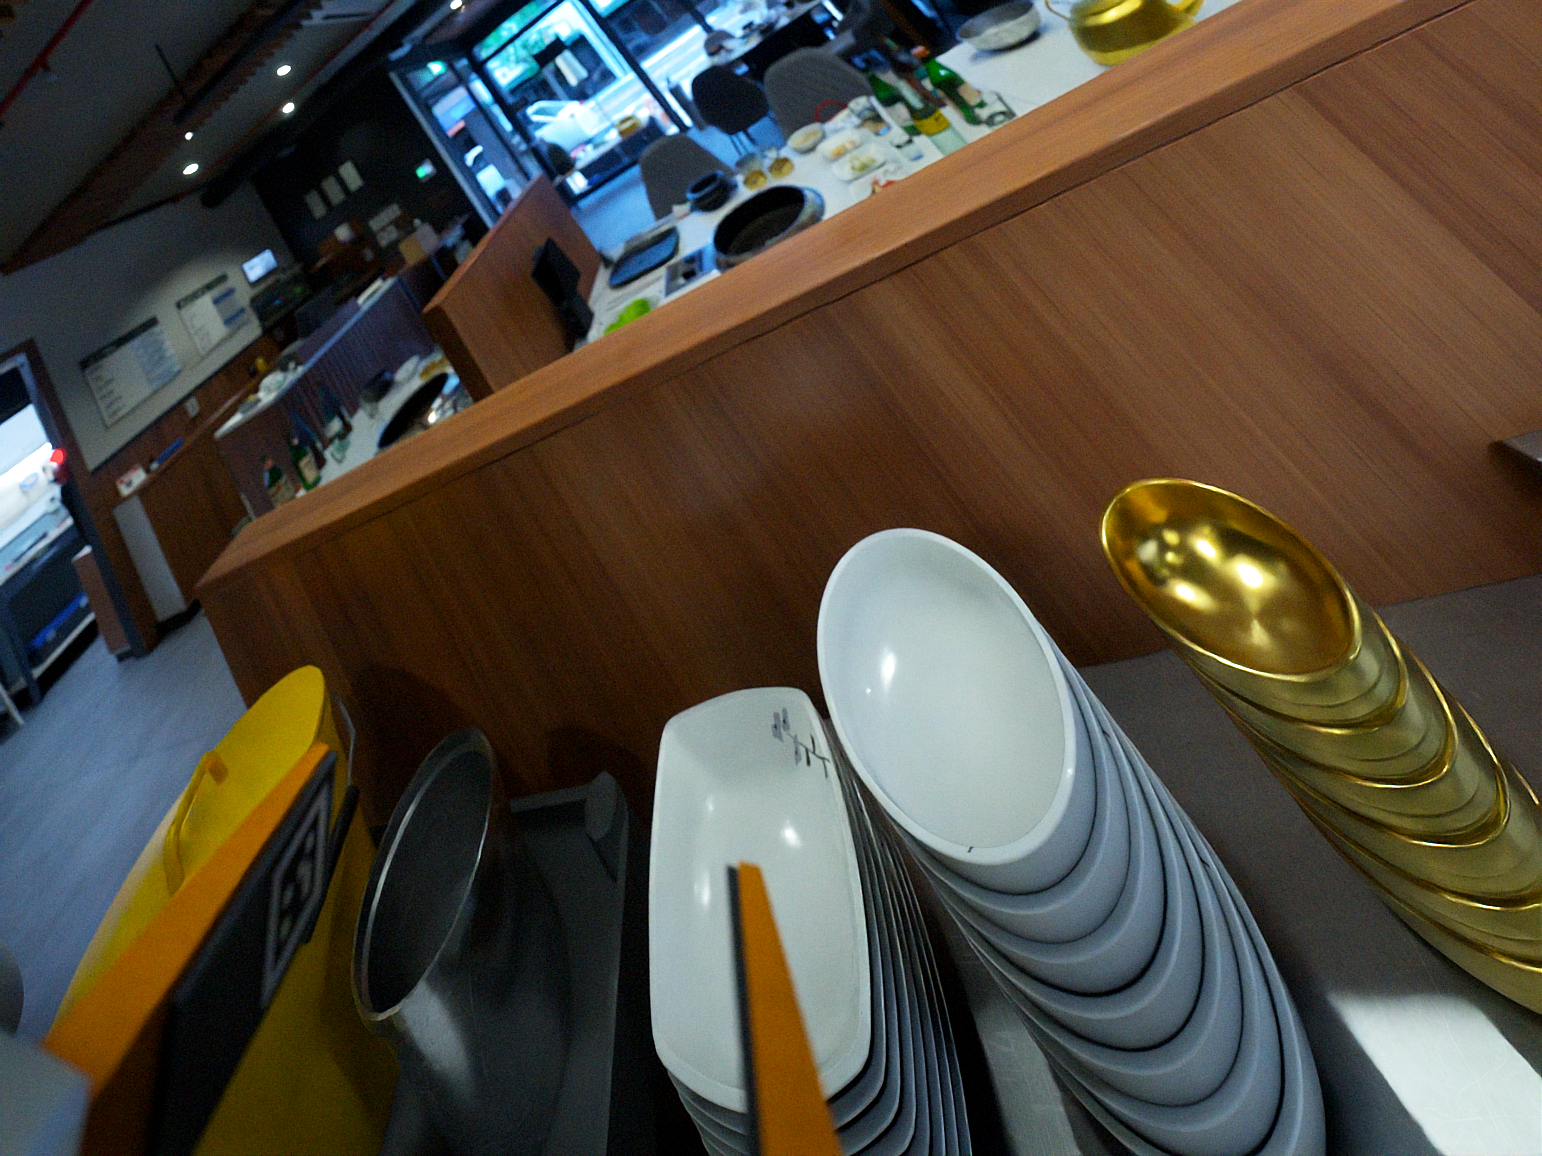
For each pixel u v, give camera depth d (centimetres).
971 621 29.3
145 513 321.3
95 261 411.3
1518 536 27.4
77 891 181.3
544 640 48.2
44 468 440.8
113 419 360.1
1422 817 19.6
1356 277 29.3
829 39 376.7
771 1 481.8
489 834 35.9
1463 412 28.0
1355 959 21.9
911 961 25.5
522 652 49.0
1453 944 19.9
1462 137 27.8
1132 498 28.5
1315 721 20.7
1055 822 20.8
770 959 6.1
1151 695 30.5
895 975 24.5
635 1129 29.6
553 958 35.4
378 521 54.9
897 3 343.9
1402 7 28.5
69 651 395.2
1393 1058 20.1
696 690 43.2
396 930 37.1
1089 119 35.9
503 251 151.1
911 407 37.2
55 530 404.0
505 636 49.7
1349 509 29.6
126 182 362.0
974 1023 25.7
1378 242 29.0
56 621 379.6
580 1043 33.2
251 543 66.5
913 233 37.3
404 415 183.7
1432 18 28.2
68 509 328.5
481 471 50.2
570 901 39.2
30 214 325.6
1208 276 31.5
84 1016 5.8
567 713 47.5
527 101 627.0
